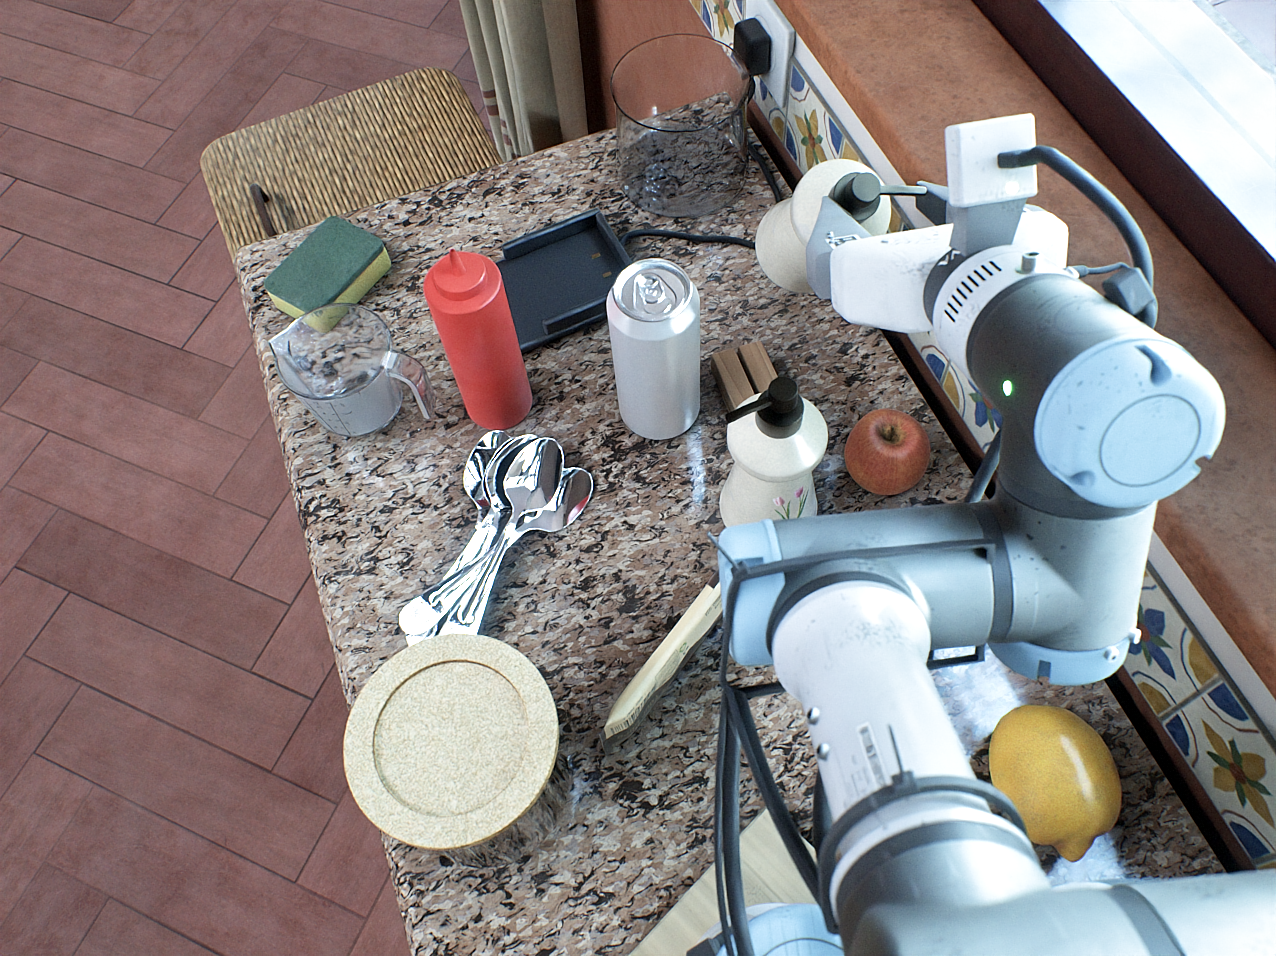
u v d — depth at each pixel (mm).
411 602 744
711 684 741
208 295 2102
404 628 734
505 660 606
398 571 796
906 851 293
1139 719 745
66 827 1602
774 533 439
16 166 2309
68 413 1978
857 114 792
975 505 450
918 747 334
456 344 750
